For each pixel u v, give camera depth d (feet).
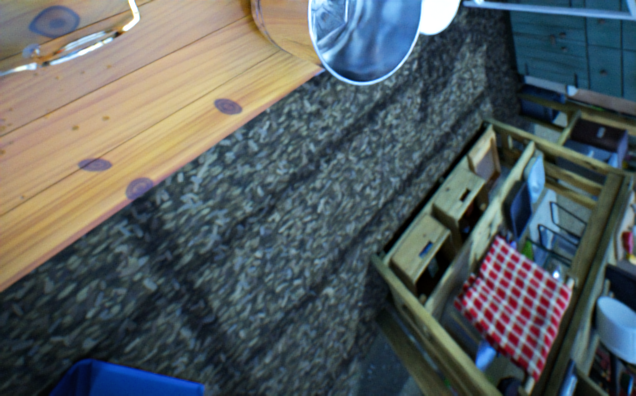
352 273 5.395
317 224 4.856
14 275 0.626
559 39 7.003
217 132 0.849
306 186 4.679
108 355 3.298
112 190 0.715
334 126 4.920
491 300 4.430
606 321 4.237
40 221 0.643
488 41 7.641
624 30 5.960
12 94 0.605
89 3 0.666
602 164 5.844
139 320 3.452
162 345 3.615
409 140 6.073
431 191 6.634
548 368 3.834
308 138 4.633
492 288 4.585
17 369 2.868
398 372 6.399
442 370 4.895
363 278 5.570
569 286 4.318
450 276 5.072
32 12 0.614
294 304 4.702
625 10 5.816
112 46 0.695
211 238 3.867
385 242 5.861
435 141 6.599
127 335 3.392
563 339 4.012
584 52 6.701
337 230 5.115
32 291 2.896
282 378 4.656
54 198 0.654
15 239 0.623
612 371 7.606
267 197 4.298
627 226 5.206
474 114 7.489
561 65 7.219
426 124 6.366
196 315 3.827
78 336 3.131
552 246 11.539
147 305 3.489
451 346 4.261
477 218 6.818
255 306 4.307
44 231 0.648
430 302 4.787
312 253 4.838
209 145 0.839
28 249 0.635
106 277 3.234
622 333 4.095
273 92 0.942
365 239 5.520
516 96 8.770
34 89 0.624
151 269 3.488
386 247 5.889
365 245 5.540
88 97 0.676
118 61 0.704
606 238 4.796
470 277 4.805
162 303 3.578
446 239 5.879
